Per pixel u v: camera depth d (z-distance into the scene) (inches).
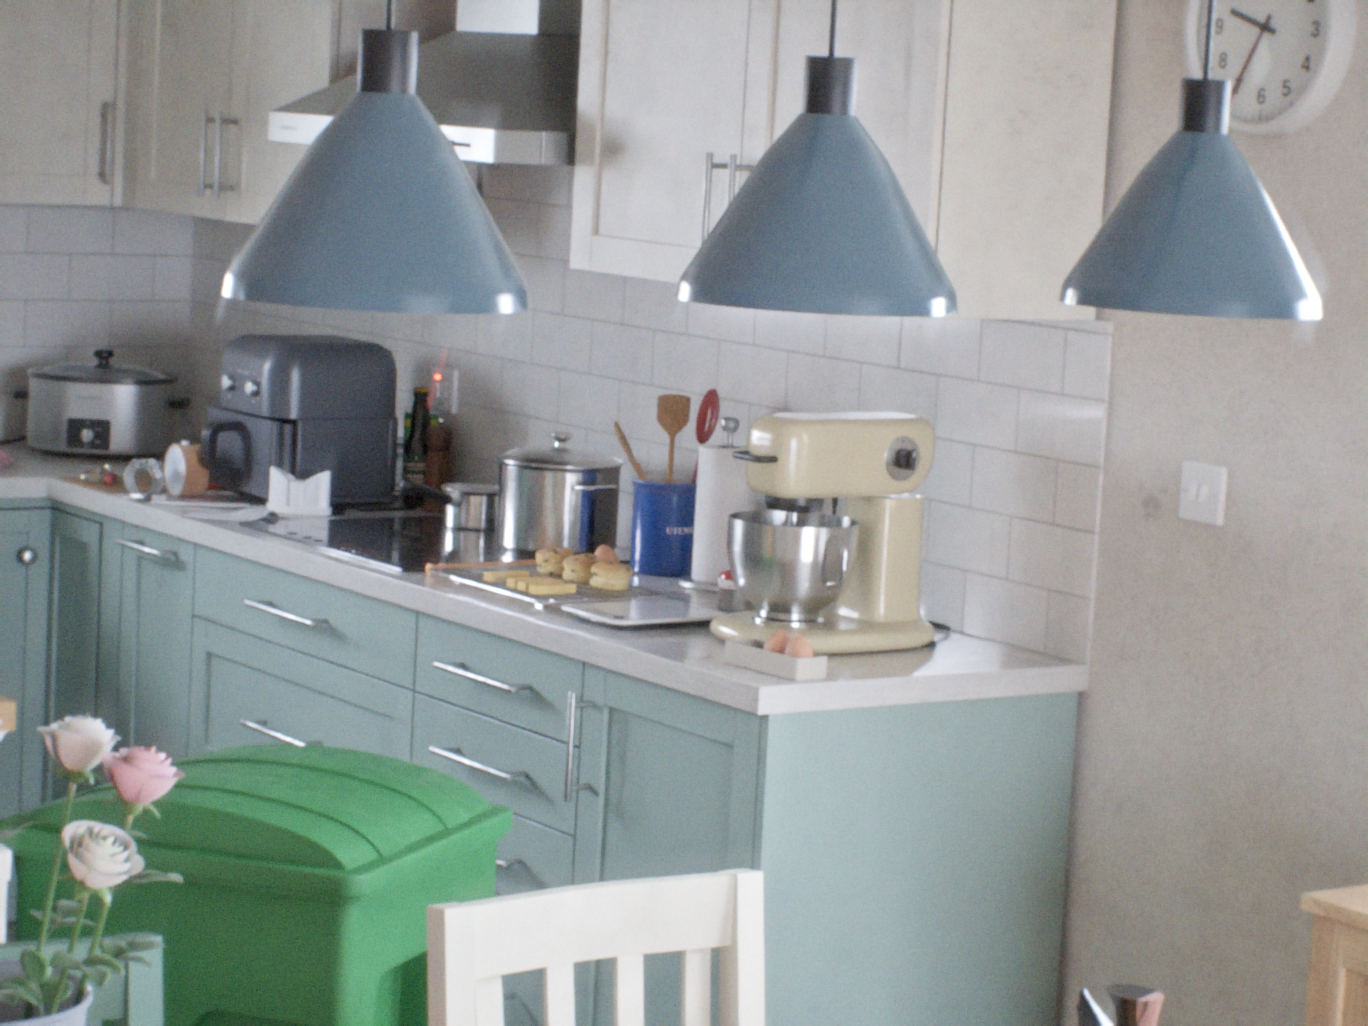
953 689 202.06
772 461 205.19
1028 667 205.47
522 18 239.04
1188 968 201.60
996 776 204.83
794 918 197.56
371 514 258.40
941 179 197.72
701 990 146.42
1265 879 196.24
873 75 201.81
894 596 211.03
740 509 228.94
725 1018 147.12
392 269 95.70
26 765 273.10
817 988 199.19
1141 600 204.07
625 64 222.72
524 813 215.91
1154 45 201.93
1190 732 200.95
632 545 235.79
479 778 220.17
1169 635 202.19
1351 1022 168.27
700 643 207.70
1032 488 211.32
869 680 198.39
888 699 199.38
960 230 198.90
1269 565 195.34
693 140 216.77
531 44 236.02
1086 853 208.62
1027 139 200.84
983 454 215.02
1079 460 207.74
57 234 293.97
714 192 215.08
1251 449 196.27
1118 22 204.40
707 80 215.38
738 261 105.69
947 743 202.34
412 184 96.93
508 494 240.41
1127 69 203.87
